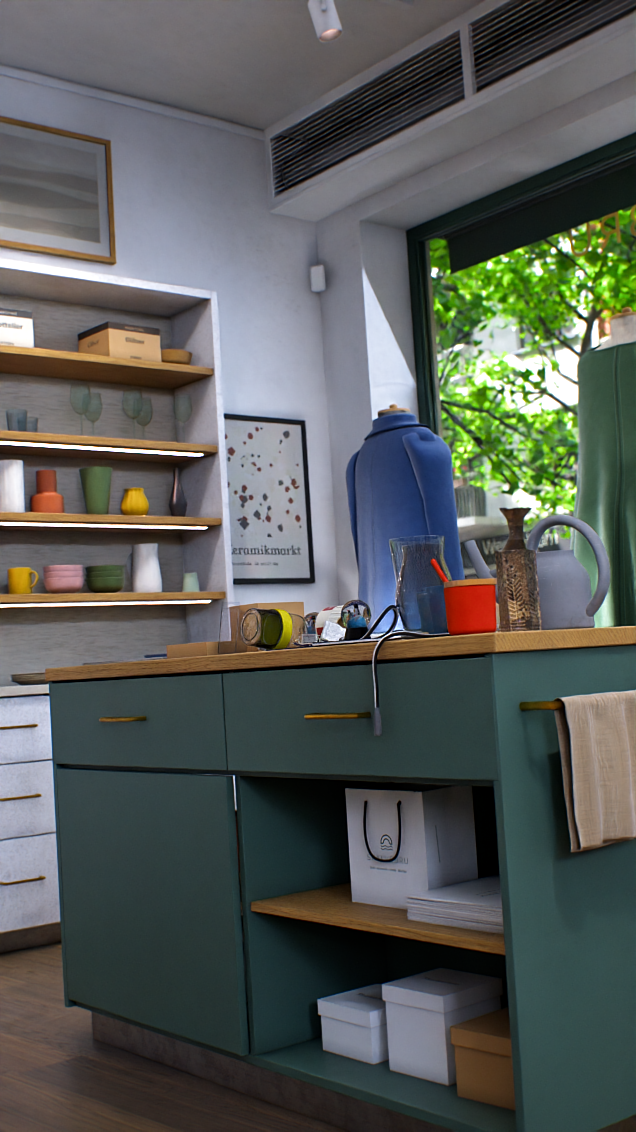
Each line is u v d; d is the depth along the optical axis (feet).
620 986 7.220
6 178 16.044
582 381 13.838
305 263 19.029
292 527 18.311
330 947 9.042
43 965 13.251
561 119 15.610
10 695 14.091
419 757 7.261
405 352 18.788
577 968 7.015
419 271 18.835
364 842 8.355
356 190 18.031
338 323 18.822
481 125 16.058
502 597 7.503
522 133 16.093
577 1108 6.912
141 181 17.376
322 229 19.104
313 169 18.217
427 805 7.969
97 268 16.822
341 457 18.770
